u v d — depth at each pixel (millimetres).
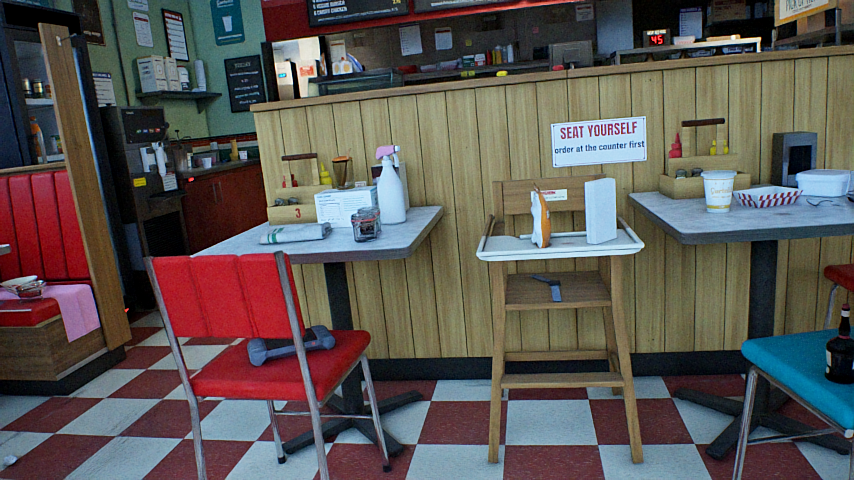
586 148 2077
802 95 1911
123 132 3526
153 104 4733
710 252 2090
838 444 1613
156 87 4652
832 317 2065
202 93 5236
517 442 1882
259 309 1287
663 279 2143
